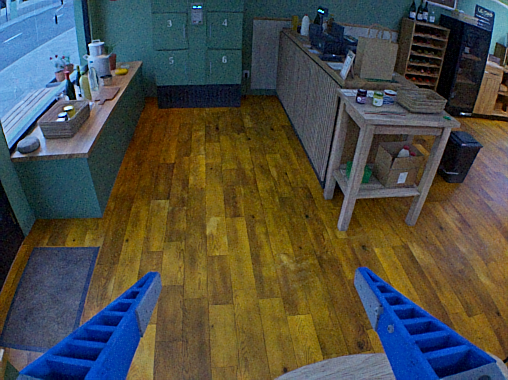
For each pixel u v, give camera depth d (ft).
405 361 0.286
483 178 10.140
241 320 5.744
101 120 7.863
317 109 8.962
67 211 7.448
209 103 13.165
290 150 10.736
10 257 6.169
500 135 13.484
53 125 6.832
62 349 0.281
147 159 9.889
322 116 8.580
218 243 7.256
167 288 6.202
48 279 6.047
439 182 9.733
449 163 9.476
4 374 2.848
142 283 0.426
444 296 6.235
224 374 4.907
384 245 7.425
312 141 9.561
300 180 9.380
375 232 7.772
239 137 11.280
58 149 6.668
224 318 5.758
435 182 9.717
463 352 0.260
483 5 12.784
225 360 5.107
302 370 1.856
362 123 6.294
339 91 7.060
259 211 8.202
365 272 0.442
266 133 11.625
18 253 6.509
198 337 5.417
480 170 10.568
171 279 6.384
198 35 11.459
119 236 7.229
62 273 6.215
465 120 14.398
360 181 6.942
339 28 9.309
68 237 7.070
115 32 12.202
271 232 7.623
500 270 6.775
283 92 12.991
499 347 5.095
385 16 13.115
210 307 5.927
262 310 5.937
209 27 11.328
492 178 10.193
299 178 9.459
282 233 7.613
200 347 5.267
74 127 7.531
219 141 10.986
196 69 12.210
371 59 7.338
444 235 7.761
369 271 0.444
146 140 10.848
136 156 10.004
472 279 6.587
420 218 8.268
